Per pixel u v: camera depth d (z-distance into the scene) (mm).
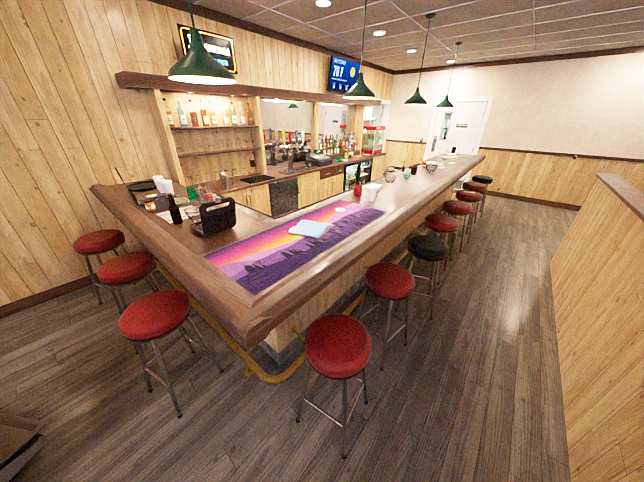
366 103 5343
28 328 2123
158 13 2426
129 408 1563
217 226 1483
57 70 2043
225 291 1013
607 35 3385
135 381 1719
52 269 2398
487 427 1496
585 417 1360
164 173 2888
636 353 1180
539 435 1462
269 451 1374
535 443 1426
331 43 3993
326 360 1093
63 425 1473
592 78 4285
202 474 1283
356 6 2617
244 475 1281
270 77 3609
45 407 1561
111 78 2308
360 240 1438
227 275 1161
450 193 5274
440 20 2963
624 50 3960
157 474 1280
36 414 1524
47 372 1769
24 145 2029
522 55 4568
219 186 3122
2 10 1764
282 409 1570
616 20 2879
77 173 2327
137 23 2331
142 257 1841
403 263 3143
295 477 1277
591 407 1344
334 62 4277
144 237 1464
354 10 2718
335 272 1202
